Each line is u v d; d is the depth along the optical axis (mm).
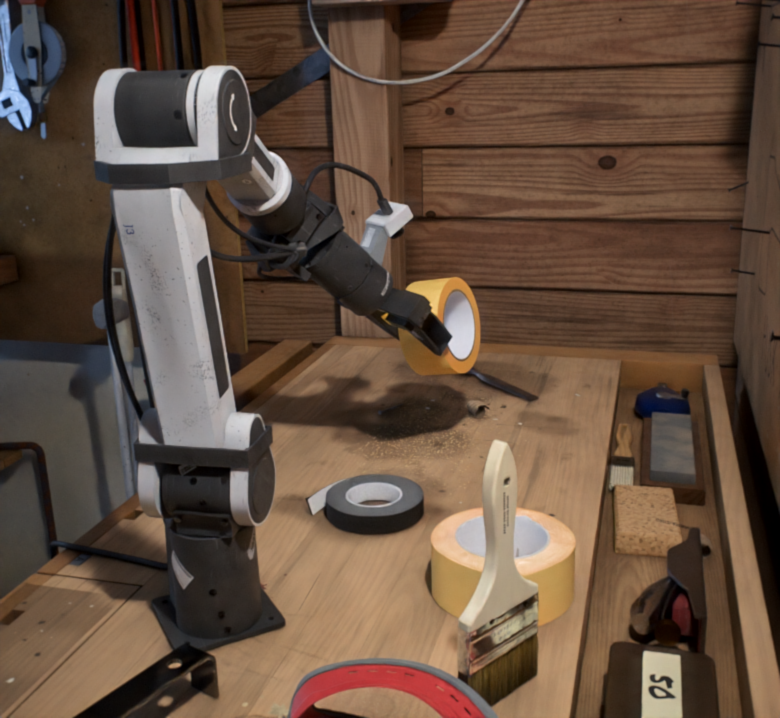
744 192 1500
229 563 722
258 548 886
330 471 1057
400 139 1615
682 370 1420
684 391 1301
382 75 1514
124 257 637
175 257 626
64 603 804
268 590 813
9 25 1648
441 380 1367
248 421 697
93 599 808
